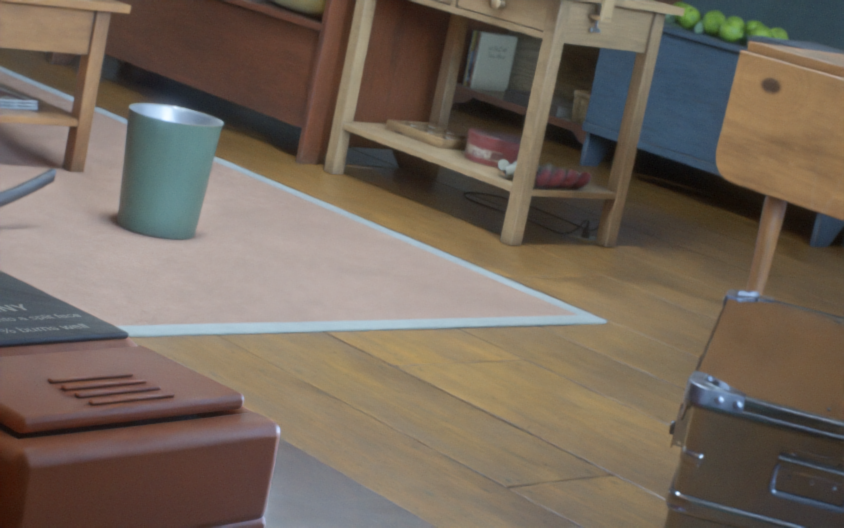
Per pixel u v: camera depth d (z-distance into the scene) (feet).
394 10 20.021
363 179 19.591
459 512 10.173
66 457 1.087
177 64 21.414
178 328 12.529
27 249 13.787
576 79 25.844
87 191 16.179
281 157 19.886
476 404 12.284
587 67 25.702
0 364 1.172
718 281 18.071
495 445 11.490
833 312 17.735
